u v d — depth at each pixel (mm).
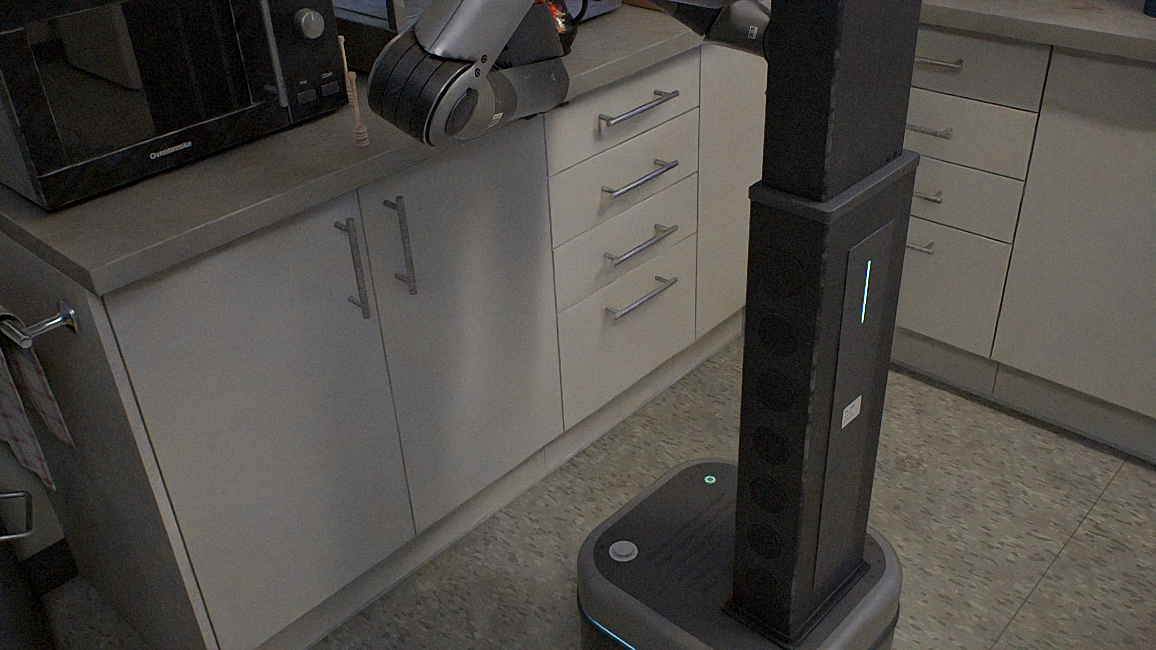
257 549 1644
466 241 1762
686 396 2510
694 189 2225
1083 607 1904
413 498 1882
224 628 1648
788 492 1406
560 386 2110
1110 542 2039
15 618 1662
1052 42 1907
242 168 1489
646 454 2331
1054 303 2163
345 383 1665
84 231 1336
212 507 1550
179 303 1394
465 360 1861
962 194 2201
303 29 1525
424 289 1726
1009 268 2199
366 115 1650
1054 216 2085
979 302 2282
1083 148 1989
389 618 1956
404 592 2010
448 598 1992
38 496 1971
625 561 1704
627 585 1661
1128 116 1910
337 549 1779
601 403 2234
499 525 2157
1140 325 2059
